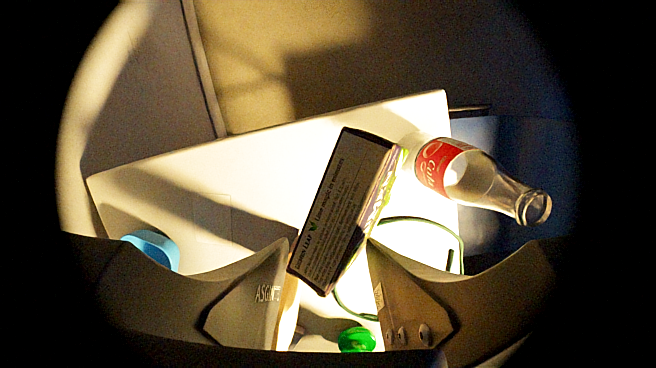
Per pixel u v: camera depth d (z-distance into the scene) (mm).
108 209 360
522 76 956
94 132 420
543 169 530
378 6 915
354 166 105
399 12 917
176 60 770
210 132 934
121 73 513
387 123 315
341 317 396
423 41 943
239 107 1032
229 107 1033
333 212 111
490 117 569
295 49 968
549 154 508
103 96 452
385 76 984
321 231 115
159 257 372
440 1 897
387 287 93
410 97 307
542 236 550
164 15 721
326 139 322
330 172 110
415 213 345
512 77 960
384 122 315
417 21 923
